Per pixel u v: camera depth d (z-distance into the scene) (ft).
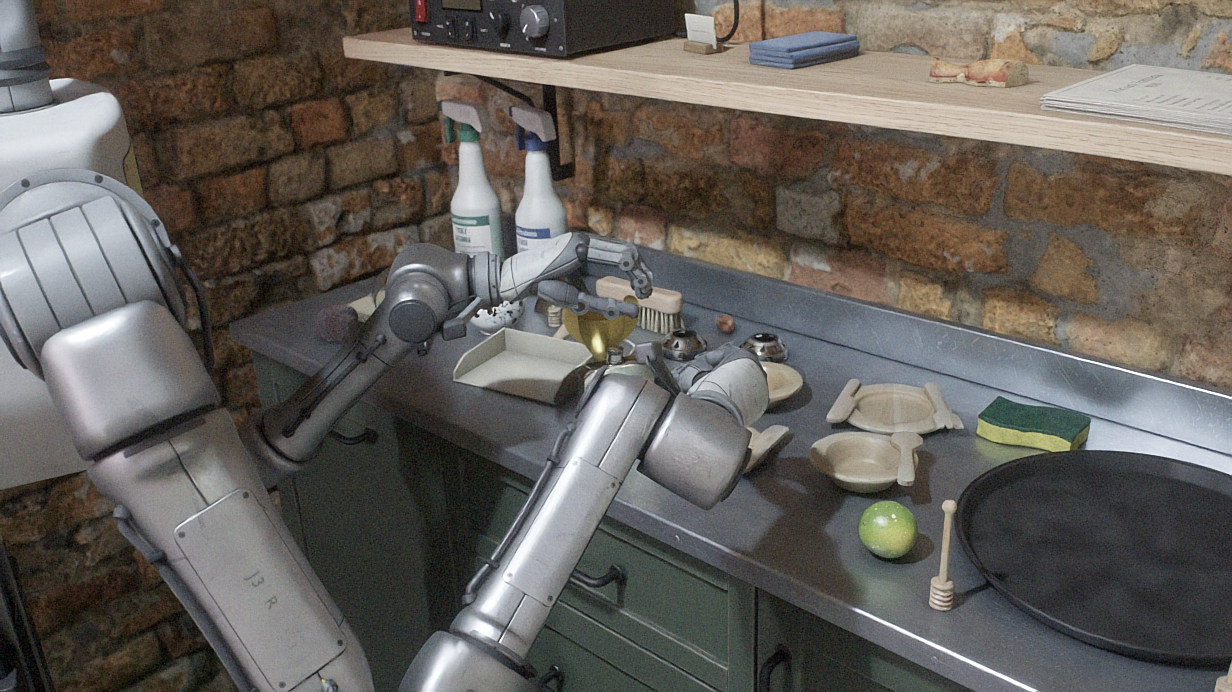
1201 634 3.120
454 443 4.729
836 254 5.208
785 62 4.278
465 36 5.073
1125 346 4.385
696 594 3.965
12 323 2.266
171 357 2.340
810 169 5.151
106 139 2.688
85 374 2.269
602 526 4.186
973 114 3.489
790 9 4.936
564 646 4.689
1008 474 3.917
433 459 4.895
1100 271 4.368
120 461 2.318
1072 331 4.517
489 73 5.023
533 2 4.735
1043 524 3.671
